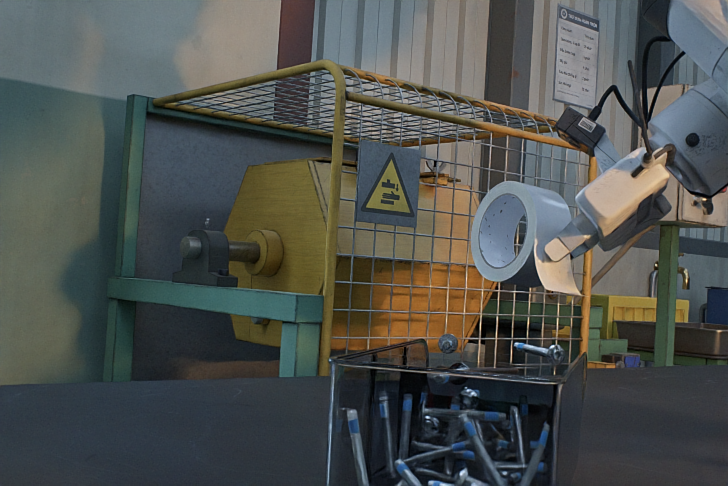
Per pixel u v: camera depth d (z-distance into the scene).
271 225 1.609
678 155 0.813
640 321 2.330
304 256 1.527
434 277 1.623
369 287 1.545
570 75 2.966
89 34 1.828
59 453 0.603
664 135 0.823
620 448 0.756
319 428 0.762
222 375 1.910
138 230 1.786
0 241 1.721
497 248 0.924
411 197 1.405
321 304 1.302
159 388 0.945
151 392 0.913
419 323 1.668
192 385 0.985
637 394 1.165
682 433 0.859
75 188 1.812
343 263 1.482
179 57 1.956
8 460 0.573
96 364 1.844
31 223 1.758
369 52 2.426
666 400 1.118
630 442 0.789
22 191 1.746
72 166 1.808
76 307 1.816
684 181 0.842
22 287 1.748
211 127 1.887
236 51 2.046
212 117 1.854
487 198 0.915
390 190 1.377
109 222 1.859
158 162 1.812
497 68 2.685
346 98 1.322
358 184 1.339
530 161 2.845
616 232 0.848
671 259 1.946
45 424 0.704
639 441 0.797
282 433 0.728
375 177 1.359
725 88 0.754
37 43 1.762
